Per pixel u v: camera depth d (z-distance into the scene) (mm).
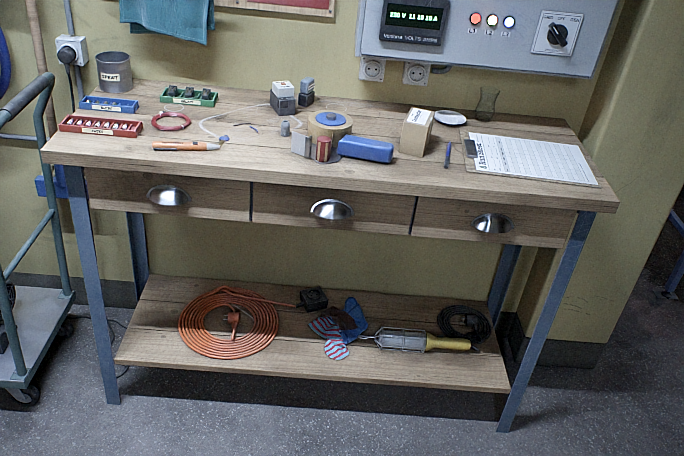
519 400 1825
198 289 2026
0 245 2050
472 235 1482
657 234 1827
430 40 1455
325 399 1954
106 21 1619
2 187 1919
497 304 2118
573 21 1435
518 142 1585
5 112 1331
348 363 1821
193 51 1662
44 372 1937
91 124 1444
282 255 2057
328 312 1960
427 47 1479
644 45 1504
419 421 1918
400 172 1403
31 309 1928
